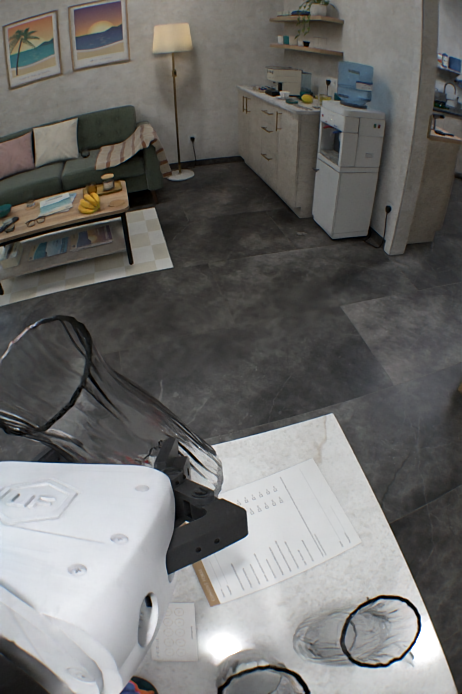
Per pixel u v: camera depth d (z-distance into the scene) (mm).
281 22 2744
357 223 2582
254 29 2769
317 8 1953
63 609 72
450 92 3536
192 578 415
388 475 1413
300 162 2534
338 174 2273
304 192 2719
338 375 1795
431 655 296
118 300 2213
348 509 476
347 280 2314
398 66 1729
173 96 3137
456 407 1621
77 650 68
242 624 369
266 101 2679
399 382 1749
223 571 421
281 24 2762
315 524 462
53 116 2918
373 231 2642
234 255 2508
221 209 2987
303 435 565
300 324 2043
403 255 2534
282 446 553
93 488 138
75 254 2344
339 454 539
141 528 115
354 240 2656
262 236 2678
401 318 2068
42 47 2363
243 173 3556
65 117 2968
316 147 2472
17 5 1919
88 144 3025
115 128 3009
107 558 96
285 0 2525
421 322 2043
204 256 2507
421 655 300
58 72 2612
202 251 2550
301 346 1932
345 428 1588
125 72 2828
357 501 483
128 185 2898
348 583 399
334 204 2436
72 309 2170
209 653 339
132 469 157
